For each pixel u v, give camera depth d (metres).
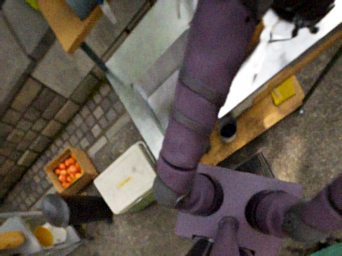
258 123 1.263
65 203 1.316
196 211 0.519
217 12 0.190
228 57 0.218
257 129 1.274
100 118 1.625
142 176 1.238
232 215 0.597
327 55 1.165
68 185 1.652
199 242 0.599
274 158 1.387
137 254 1.913
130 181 1.268
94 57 0.688
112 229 1.902
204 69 0.225
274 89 0.702
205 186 0.493
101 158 1.717
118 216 1.843
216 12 0.190
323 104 1.235
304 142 1.317
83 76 1.407
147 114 0.765
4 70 1.184
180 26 0.658
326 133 1.273
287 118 1.302
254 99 0.715
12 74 1.179
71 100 1.533
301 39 0.594
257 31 0.577
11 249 1.533
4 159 1.693
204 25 0.199
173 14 0.655
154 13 0.667
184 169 0.351
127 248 1.922
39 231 1.680
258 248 0.612
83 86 1.473
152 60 0.707
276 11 0.590
